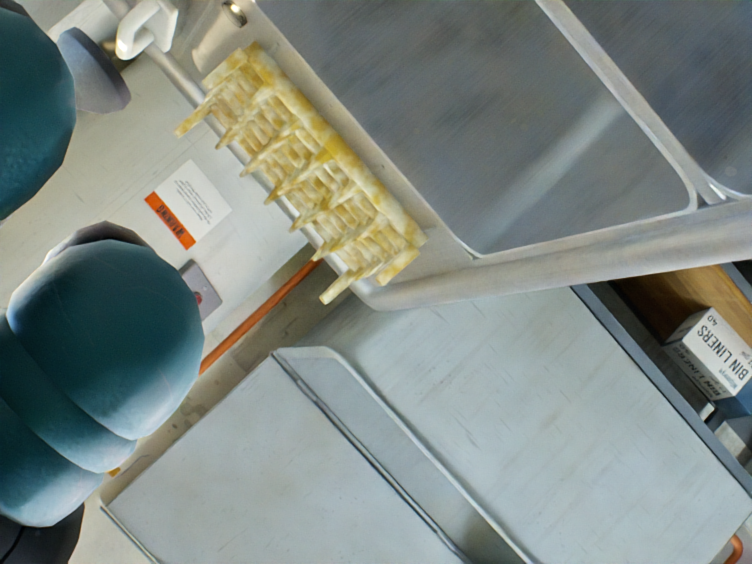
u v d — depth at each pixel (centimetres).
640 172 129.6
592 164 148.7
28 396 8.5
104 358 8.6
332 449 311.0
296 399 309.4
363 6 152.0
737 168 101.9
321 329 300.1
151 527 298.3
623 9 101.2
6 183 8.2
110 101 86.6
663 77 101.7
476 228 153.1
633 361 288.3
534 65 158.5
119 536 300.1
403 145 151.6
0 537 8.6
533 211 150.6
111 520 294.2
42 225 249.2
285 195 185.4
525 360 278.6
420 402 268.9
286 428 308.3
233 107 174.4
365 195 158.9
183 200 257.1
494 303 277.9
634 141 142.9
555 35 159.9
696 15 103.4
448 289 161.5
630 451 284.5
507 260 145.2
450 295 161.8
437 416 269.8
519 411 276.5
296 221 185.6
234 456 304.6
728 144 102.8
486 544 323.3
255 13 150.3
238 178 262.3
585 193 139.3
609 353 285.9
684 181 104.8
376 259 174.3
